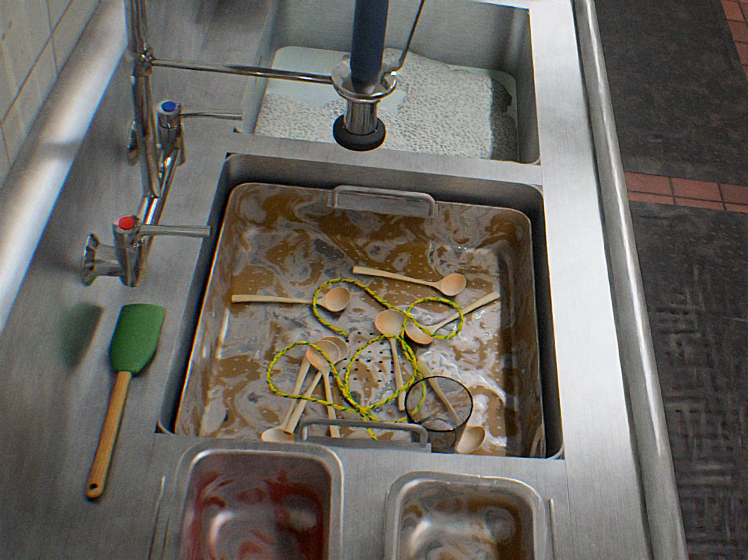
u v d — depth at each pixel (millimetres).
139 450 979
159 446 989
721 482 2213
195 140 1332
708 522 2127
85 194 959
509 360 1356
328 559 845
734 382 2442
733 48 3637
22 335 801
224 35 1519
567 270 1332
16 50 825
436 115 1707
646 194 2901
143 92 957
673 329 2521
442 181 1418
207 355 1197
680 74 3402
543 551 948
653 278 2651
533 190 1443
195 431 1132
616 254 1344
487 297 1416
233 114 1117
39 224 834
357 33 938
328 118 1631
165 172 1094
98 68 993
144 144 1003
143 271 1002
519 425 1279
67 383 946
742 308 2639
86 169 953
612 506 1083
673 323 2549
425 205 1420
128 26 900
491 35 1828
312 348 1261
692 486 2198
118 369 1029
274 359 1251
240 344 1259
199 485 898
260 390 1217
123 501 934
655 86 3308
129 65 927
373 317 1369
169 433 1004
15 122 846
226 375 1219
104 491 935
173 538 817
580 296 1303
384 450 1061
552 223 1391
